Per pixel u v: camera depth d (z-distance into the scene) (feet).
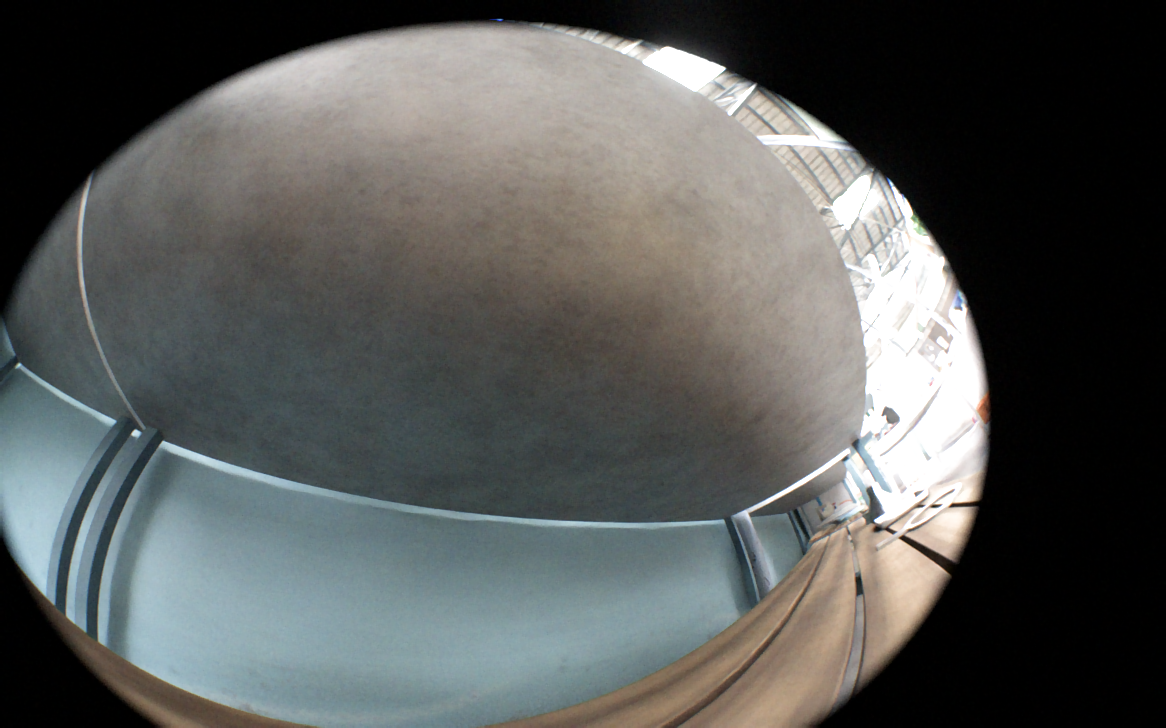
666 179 0.297
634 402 0.919
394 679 0.810
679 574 2.079
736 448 1.247
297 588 1.037
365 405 0.906
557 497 1.605
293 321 0.613
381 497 1.572
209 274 0.426
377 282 0.553
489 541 1.753
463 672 0.964
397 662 0.910
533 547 1.836
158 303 0.431
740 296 0.530
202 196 0.214
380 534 1.503
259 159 0.193
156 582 0.562
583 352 0.744
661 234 0.430
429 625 1.166
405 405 0.913
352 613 1.062
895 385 2.522
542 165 0.317
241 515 1.172
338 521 1.449
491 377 0.821
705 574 2.191
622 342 0.710
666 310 0.610
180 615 0.518
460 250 0.501
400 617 1.148
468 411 0.945
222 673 0.377
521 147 0.279
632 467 1.331
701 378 0.814
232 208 0.289
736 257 0.431
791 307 0.510
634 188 0.338
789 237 0.309
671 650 1.330
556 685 0.983
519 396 0.890
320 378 0.794
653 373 0.804
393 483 1.404
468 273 0.551
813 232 0.247
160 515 0.850
